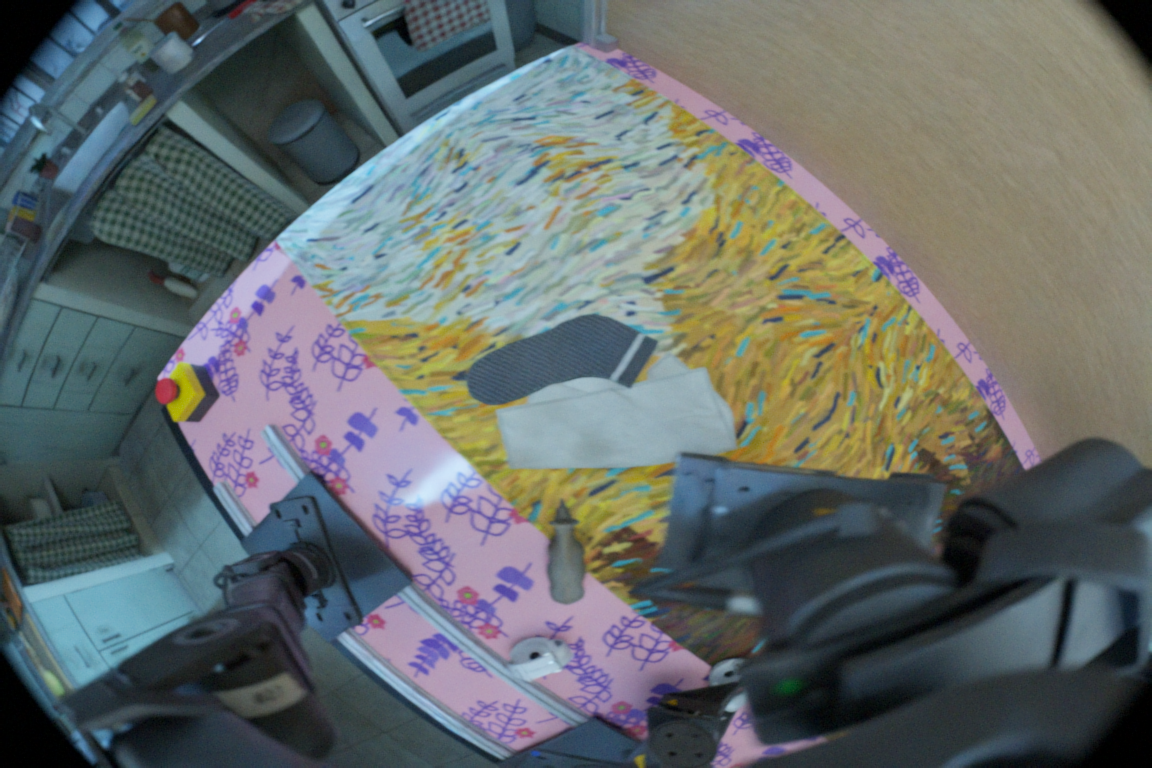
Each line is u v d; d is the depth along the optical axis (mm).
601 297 487
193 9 545
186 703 56
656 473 462
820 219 503
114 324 906
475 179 508
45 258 490
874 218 484
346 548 423
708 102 529
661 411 459
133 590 908
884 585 77
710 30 399
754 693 75
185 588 1216
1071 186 199
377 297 487
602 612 441
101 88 498
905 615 70
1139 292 181
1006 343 417
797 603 91
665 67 522
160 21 439
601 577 446
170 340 1215
